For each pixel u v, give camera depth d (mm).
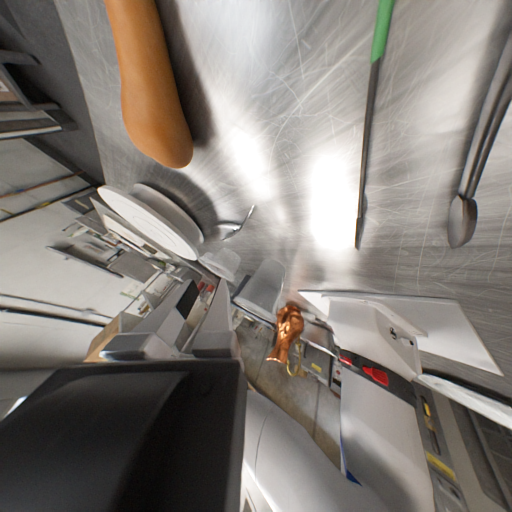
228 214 277
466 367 345
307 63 95
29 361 2340
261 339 3320
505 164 96
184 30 110
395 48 81
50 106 1433
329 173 139
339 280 288
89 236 2704
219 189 230
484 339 239
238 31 99
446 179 110
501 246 130
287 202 189
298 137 127
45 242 2384
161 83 119
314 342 673
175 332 106
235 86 119
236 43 103
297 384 2445
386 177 122
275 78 106
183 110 155
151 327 91
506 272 146
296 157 140
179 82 136
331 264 257
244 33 98
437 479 1160
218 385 57
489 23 71
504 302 172
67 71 1131
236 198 229
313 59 93
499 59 75
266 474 261
